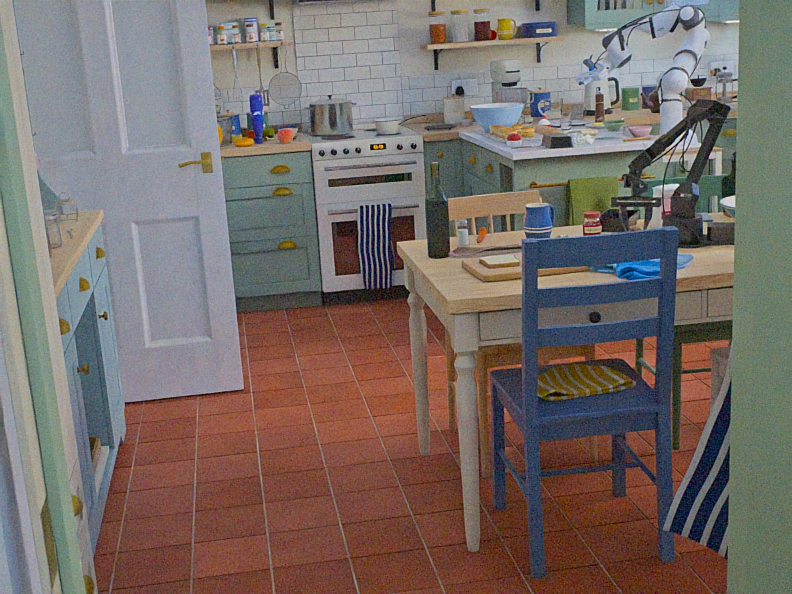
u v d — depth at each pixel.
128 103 4.325
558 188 4.930
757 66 1.236
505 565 3.066
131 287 4.486
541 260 2.760
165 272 4.509
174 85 4.340
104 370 3.787
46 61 4.232
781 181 1.142
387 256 5.860
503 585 2.960
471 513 3.116
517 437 3.984
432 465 3.782
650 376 4.549
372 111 6.337
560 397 3.026
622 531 3.222
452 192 5.926
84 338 3.743
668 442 2.969
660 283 2.834
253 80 6.196
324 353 5.147
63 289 3.067
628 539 3.172
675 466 3.651
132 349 4.550
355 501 3.535
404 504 3.491
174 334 4.579
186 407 4.521
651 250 2.788
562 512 3.377
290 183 6.247
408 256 3.504
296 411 4.394
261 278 5.880
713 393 3.400
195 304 4.564
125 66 4.289
